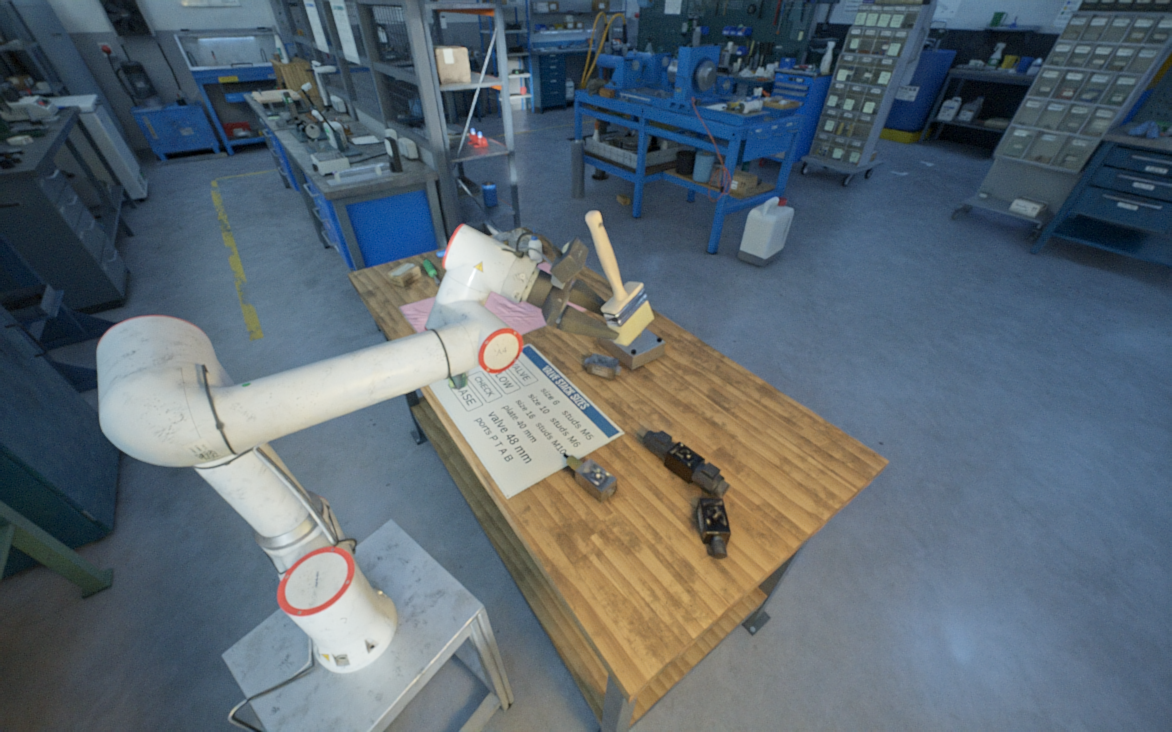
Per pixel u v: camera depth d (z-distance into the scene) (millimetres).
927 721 1334
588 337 1342
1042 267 3559
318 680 819
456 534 1789
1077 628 1531
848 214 4402
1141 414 2314
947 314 3032
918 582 1649
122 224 3871
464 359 666
